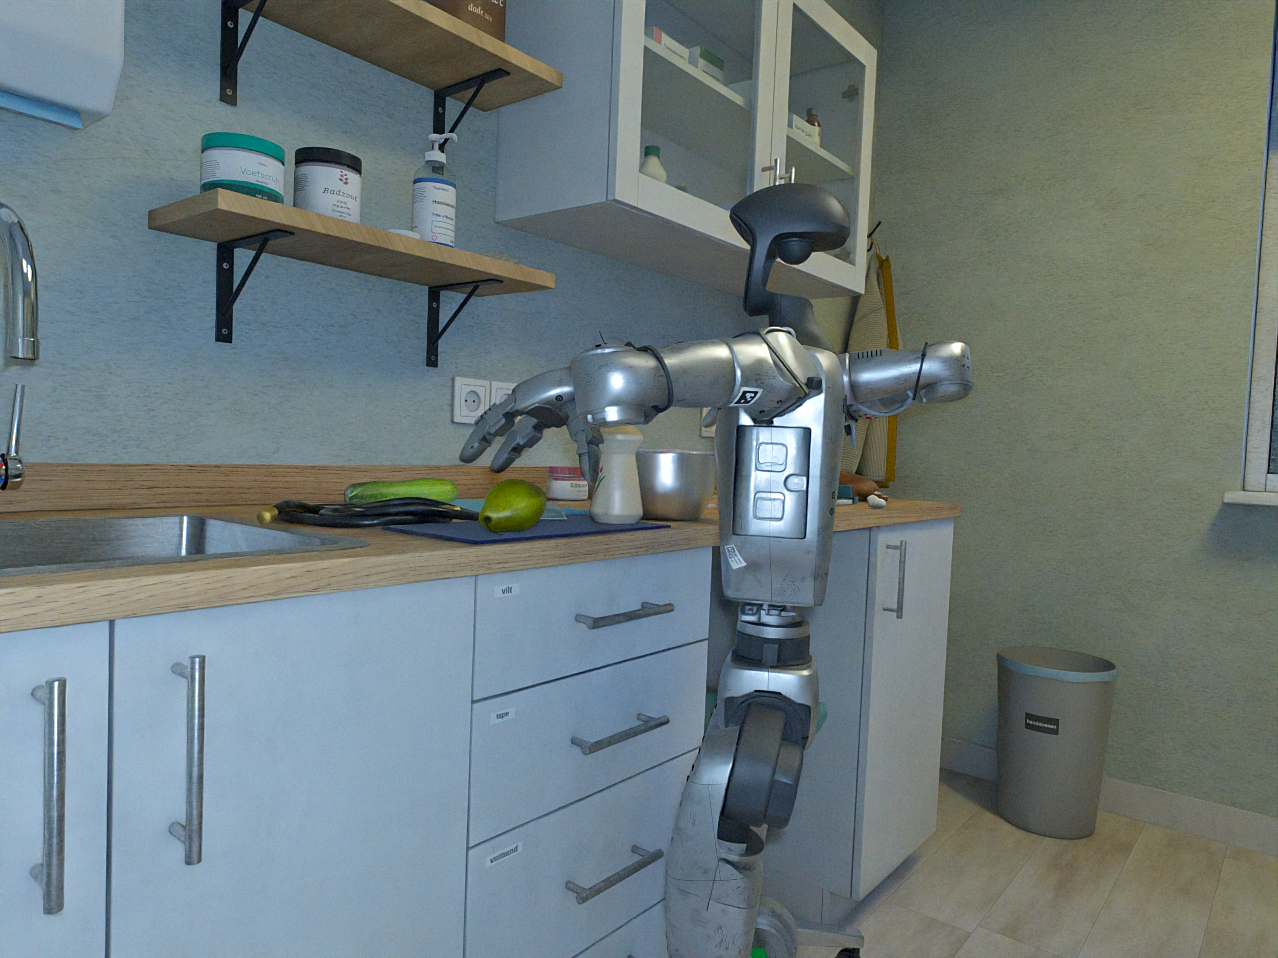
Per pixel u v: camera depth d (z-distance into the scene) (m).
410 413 1.505
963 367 1.064
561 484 1.609
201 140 1.123
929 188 2.809
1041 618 2.608
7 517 0.978
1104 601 2.500
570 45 1.495
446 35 1.291
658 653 1.171
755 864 0.918
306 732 0.764
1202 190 2.341
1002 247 2.668
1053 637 2.588
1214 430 2.329
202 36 1.196
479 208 1.597
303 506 1.086
